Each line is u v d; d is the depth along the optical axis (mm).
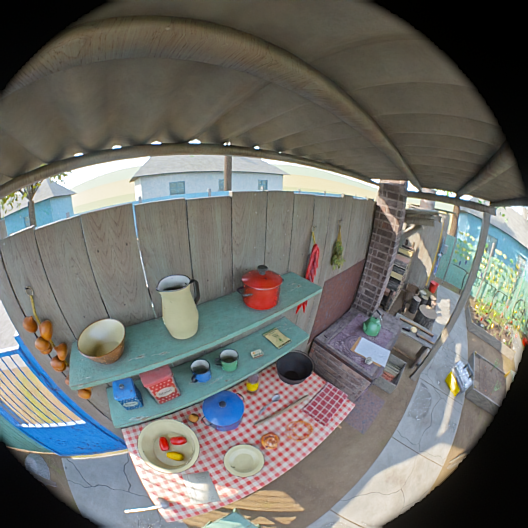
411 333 1755
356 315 1871
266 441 760
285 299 804
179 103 336
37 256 354
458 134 160
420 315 2183
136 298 613
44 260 374
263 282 707
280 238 912
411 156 545
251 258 851
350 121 298
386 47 75
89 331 486
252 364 852
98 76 128
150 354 516
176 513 297
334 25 65
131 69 156
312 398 1040
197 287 638
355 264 1630
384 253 1562
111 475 648
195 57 125
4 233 271
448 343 1774
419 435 774
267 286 696
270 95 324
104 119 279
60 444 539
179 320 547
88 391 517
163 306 550
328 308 1583
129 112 290
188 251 670
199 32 82
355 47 112
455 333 1891
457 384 962
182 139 510
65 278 437
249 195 727
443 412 824
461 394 837
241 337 1018
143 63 144
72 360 419
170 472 509
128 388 562
